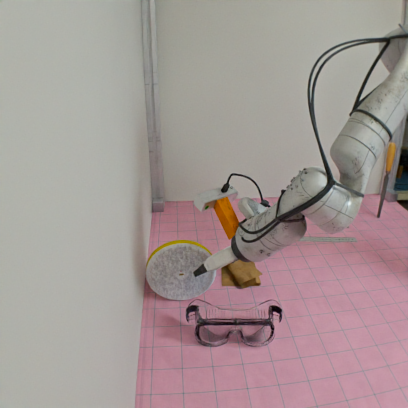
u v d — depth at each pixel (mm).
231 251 628
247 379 581
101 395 332
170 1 942
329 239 988
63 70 265
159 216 1137
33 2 193
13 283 173
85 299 313
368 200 1221
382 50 495
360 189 470
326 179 461
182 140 1140
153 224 1090
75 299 282
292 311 734
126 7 621
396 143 1142
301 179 470
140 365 613
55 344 225
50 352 214
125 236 574
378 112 461
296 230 531
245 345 654
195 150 1158
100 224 395
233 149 1165
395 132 1124
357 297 760
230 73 1052
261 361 616
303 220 517
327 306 741
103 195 417
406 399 505
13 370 159
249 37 1004
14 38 172
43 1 209
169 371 601
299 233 535
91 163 362
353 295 767
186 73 1044
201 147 1155
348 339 649
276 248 562
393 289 774
